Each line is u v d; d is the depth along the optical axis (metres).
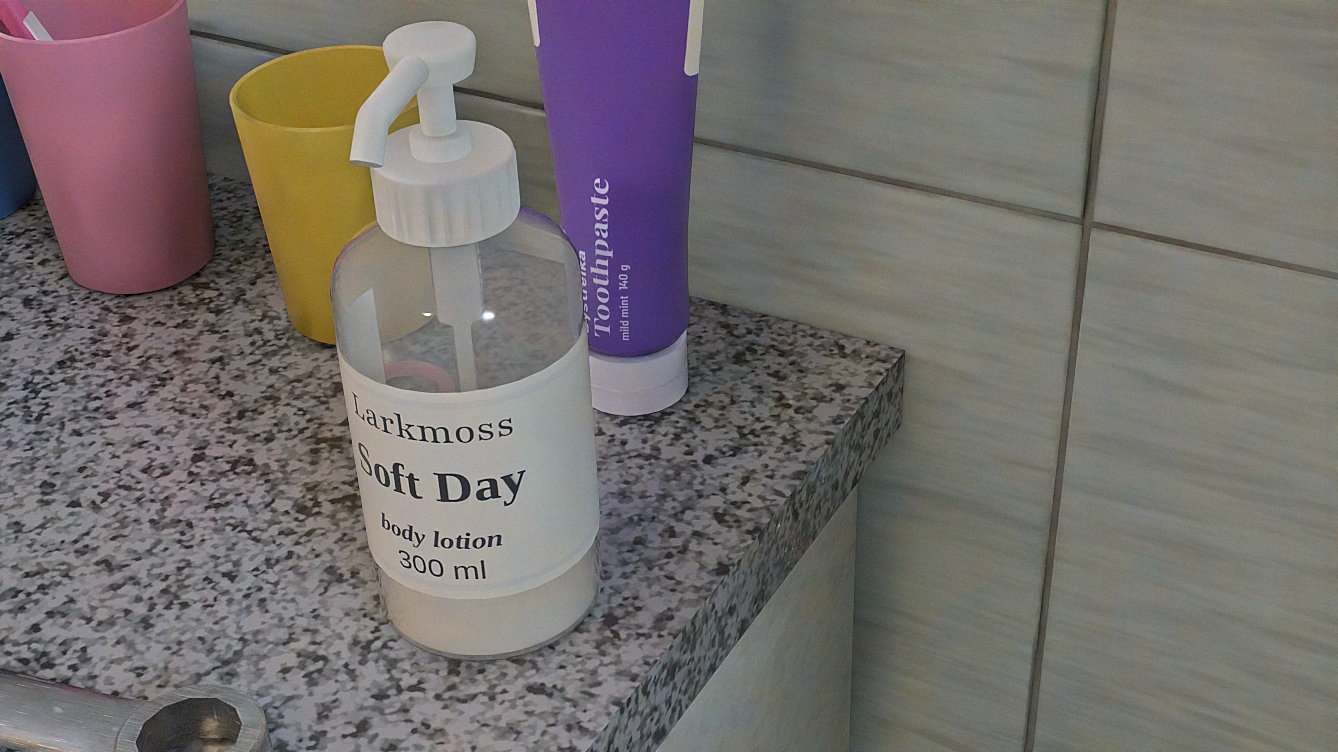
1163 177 0.513
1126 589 0.596
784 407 0.563
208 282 0.641
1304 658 0.575
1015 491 0.598
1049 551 0.607
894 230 0.568
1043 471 0.588
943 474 0.609
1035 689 0.643
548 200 0.634
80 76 0.579
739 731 0.583
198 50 0.683
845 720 0.686
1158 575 0.586
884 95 0.545
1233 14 0.479
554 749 0.443
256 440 0.558
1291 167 0.493
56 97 0.584
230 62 0.678
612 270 0.532
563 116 0.519
